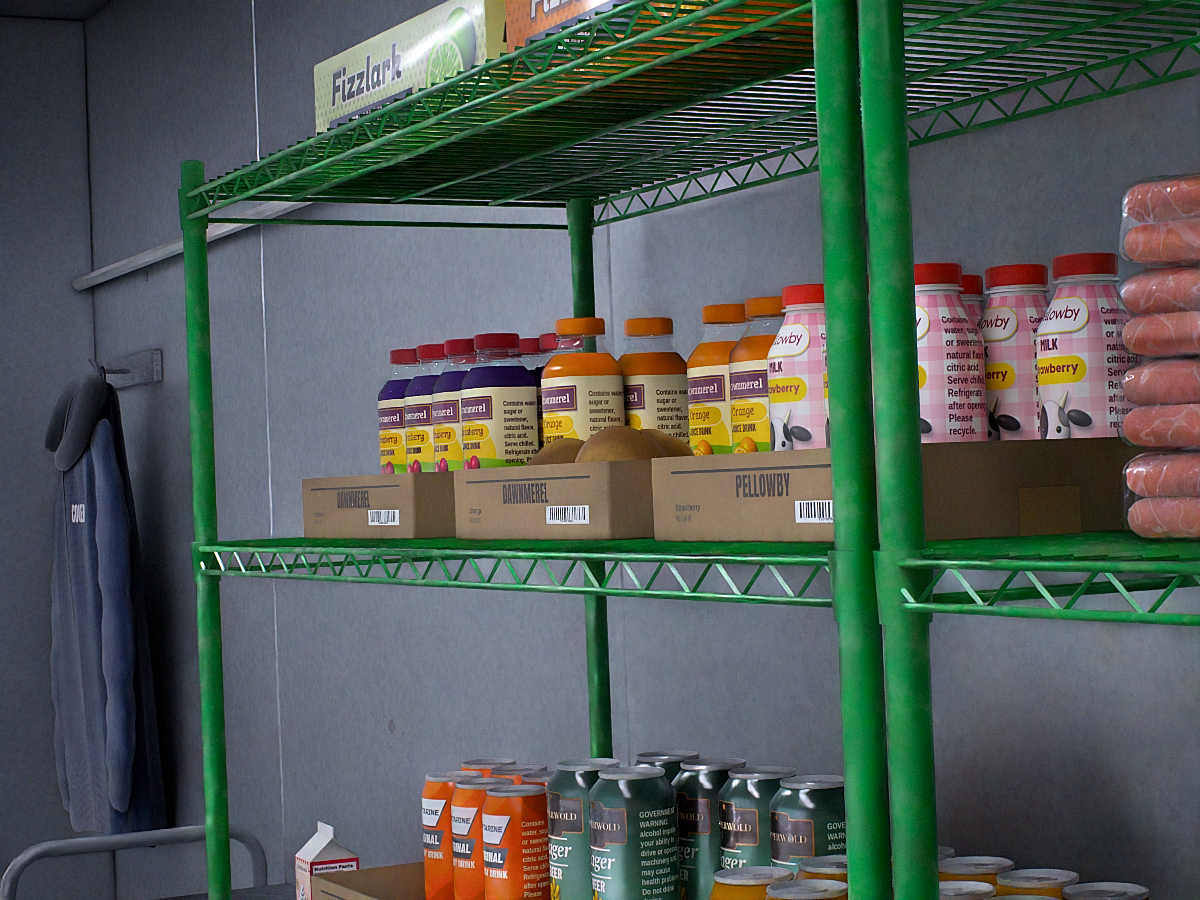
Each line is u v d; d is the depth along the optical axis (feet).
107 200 14.552
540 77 5.258
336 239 11.049
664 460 5.348
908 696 4.066
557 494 5.899
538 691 9.228
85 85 14.917
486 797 6.982
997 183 6.508
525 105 6.219
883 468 4.087
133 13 13.943
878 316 4.089
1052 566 3.679
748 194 7.701
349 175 7.332
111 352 14.563
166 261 13.477
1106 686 6.152
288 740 11.851
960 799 6.745
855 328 4.206
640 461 5.697
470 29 6.636
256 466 12.167
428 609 10.189
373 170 7.162
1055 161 6.279
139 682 13.440
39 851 11.334
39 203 14.748
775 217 7.555
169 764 13.713
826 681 7.364
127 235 14.177
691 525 5.245
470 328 9.709
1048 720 6.374
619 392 6.480
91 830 14.779
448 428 7.121
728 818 6.156
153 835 11.612
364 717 10.904
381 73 7.207
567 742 9.012
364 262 10.741
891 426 4.075
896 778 4.079
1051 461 4.709
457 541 6.266
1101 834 6.186
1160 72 5.894
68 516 13.736
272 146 11.812
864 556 4.186
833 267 4.216
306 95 11.357
